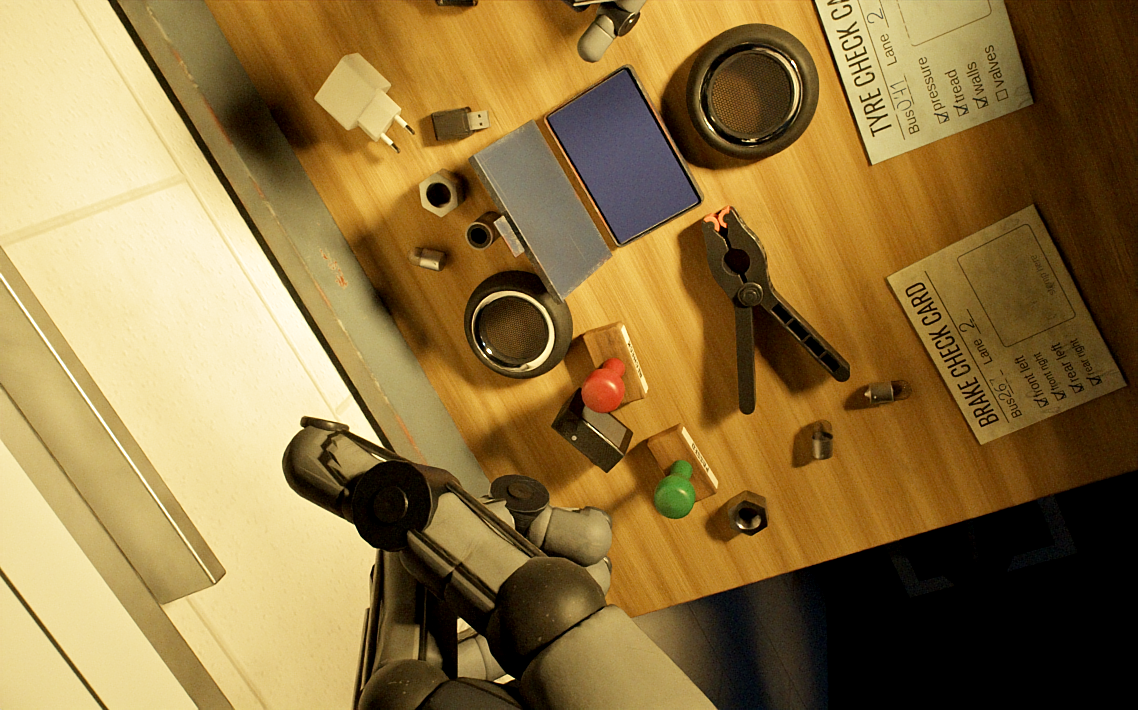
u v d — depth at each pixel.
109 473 0.468
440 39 0.681
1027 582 1.732
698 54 0.635
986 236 0.638
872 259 0.665
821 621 1.736
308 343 0.717
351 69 0.677
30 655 0.426
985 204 0.633
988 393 0.679
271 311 0.693
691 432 0.752
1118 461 0.677
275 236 0.696
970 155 0.624
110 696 0.453
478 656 0.219
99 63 0.632
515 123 0.691
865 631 1.857
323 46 0.704
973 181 0.629
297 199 0.722
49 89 0.585
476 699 0.154
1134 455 0.673
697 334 0.719
